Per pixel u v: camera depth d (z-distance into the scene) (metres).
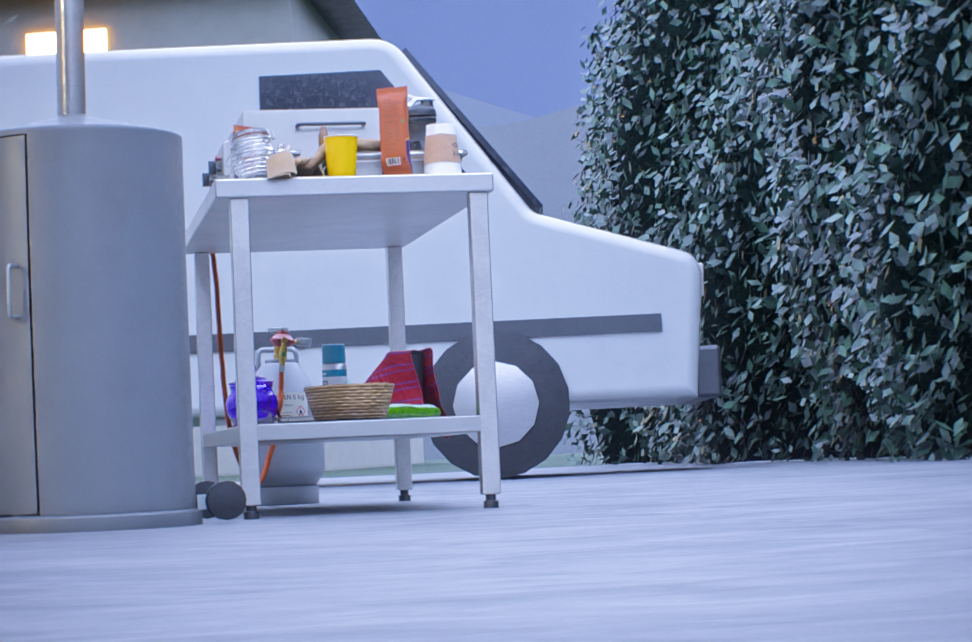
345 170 4.980
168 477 4.538
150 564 2.843
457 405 10.298
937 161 9.268
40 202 4.463
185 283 4.669
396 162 5.019
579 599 1.843
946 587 1.752
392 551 2.944
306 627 1.664
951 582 1.806
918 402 9.319
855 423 11.464
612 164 14.015
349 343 10.338
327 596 2.033
